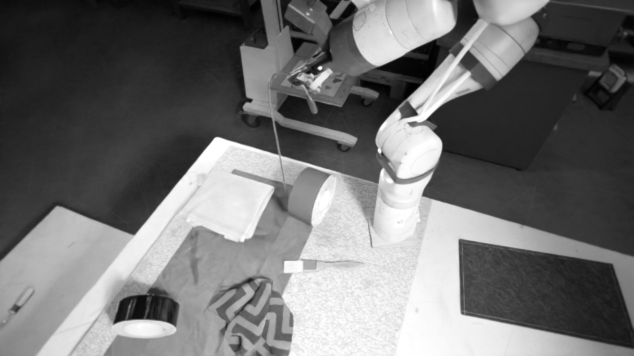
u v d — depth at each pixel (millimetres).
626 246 1735
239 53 2985
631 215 1843
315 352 701
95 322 775
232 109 2525
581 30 1423
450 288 788
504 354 700
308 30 470
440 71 582
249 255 839
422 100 610
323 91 1970
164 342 723
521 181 2012
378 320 734
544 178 2018
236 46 3057
